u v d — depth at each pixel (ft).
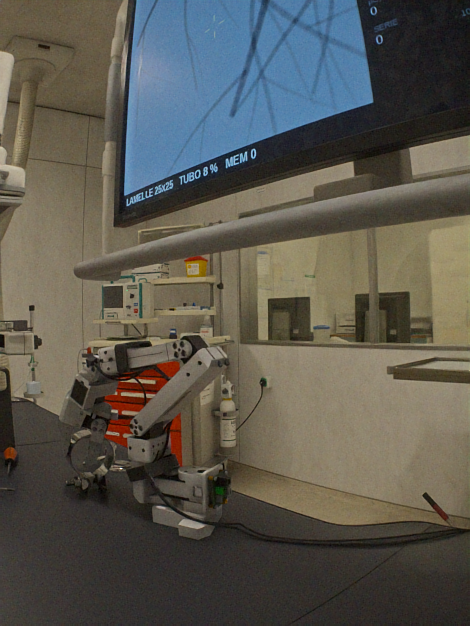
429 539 1.511
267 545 1.609
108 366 1.914
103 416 2.052
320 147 2.166
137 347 1.994
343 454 9.016
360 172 2.306
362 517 7.953
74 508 1.934
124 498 2.101
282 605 1.186
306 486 9.691
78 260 13.048
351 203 1.704
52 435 3.254
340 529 1.716
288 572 1.392
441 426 7.441
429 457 7.573
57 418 3.872
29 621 1.022
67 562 1.419
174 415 1.940
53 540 1.584
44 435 3.239
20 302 11.904
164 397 1.791
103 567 1.410
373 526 1.710
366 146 1.969
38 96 11.570
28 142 9.357
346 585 1.272
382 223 1.665
